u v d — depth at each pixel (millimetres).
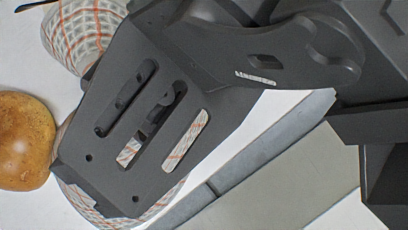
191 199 1516
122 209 325
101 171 323
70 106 683
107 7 491
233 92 356
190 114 345
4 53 688
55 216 672
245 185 1507
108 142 326
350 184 1507
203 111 621
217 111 351
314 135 1518
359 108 266
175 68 345
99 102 327
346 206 806
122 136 329
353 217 805
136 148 504
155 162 334
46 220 671
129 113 332
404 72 248
